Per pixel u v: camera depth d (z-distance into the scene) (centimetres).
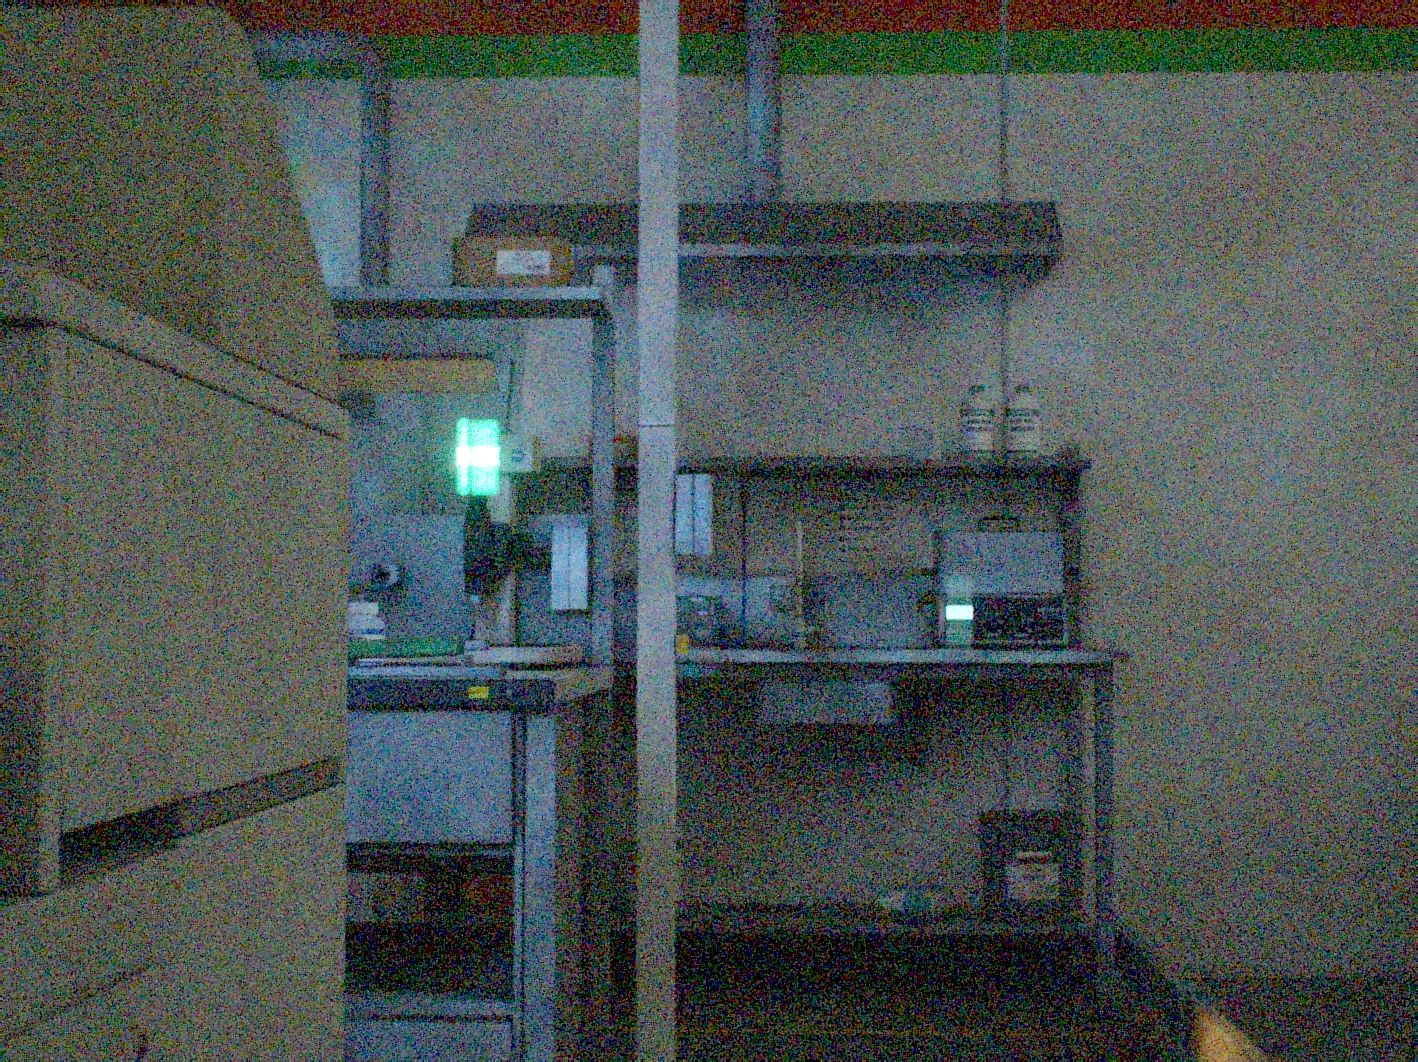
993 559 563.5
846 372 617.8
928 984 594.4
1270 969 605.6
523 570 321.4
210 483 103.7
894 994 578.2
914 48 620.8
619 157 623.1
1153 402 613.7
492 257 303.7
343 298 303.4
